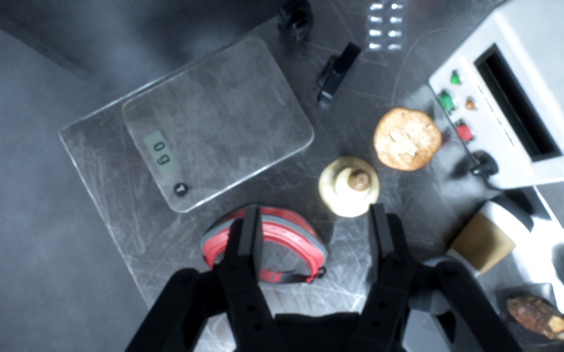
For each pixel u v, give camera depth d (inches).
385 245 8.43
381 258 8.42
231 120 27.12
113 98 60.07
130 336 57.83
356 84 27.95
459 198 27.39
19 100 60.12
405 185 27.47
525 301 24.76
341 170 25.86
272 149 26.97
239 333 7.00
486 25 19.42
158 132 27.08
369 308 6.99
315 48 28.13
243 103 27.19
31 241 58.78
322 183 27.18
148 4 38.80
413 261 8.02
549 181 21.20
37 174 59.40
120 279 58.35
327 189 26.85
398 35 28.05
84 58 41.49
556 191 24.44
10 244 58.78
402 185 27.47
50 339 57.88
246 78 27.30
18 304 58.22
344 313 7.30
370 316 6.87
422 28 28.17
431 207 27.36
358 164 26.95
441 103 26.23
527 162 21.90
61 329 57.96
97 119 27.89
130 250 27.30
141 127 27.12
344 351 6.30
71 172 59.39
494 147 24.18
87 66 42.95
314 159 27.63
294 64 28.06
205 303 8.08
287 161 27.63
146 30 42.26
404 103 27.84
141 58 46.51
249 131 27.06
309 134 27.02
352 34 28.17
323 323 7.12
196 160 26.96
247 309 7.10
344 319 7.18
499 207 25.15
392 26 28.16
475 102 23.43
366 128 27.74
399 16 28.01
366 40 28.11
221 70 27.34
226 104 27.19
